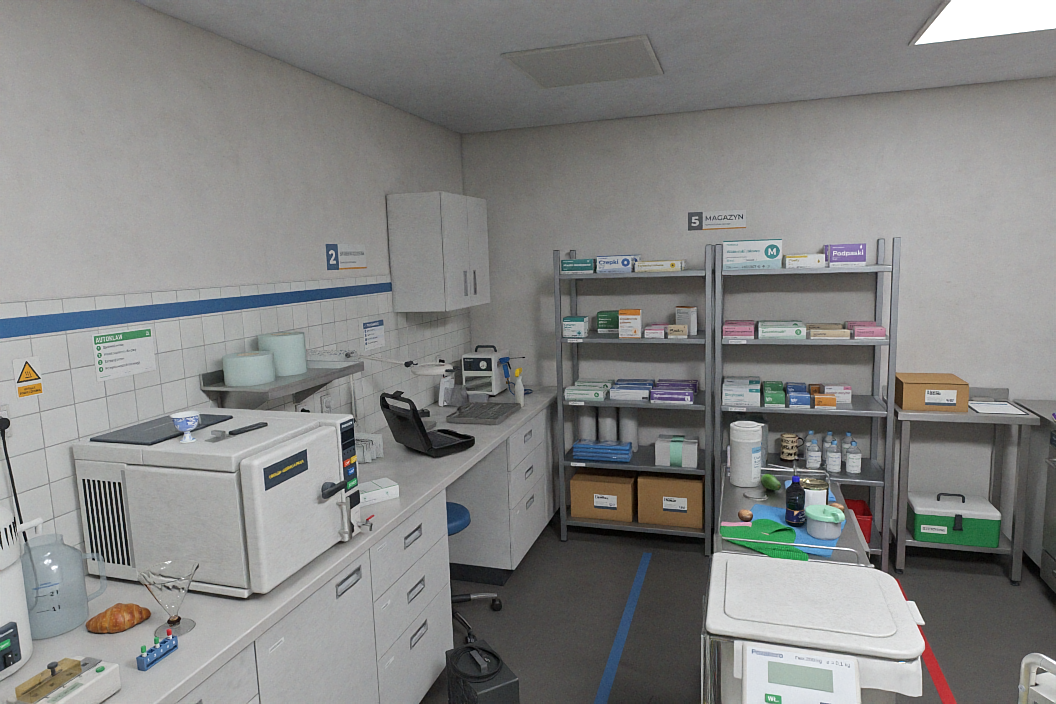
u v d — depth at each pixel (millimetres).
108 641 1595
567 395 4082
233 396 2414
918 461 3900
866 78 3375
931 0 2319
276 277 2737
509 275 4526
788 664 1349
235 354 2404
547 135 4318
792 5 2321
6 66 1729
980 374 3743
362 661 2167
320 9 2209
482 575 3683
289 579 1877
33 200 1798
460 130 4376
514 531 3610
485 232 4022
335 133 3123
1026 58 3105
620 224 4250
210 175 2393
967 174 3635
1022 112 3522
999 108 3551
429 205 3483
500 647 3079
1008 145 3560
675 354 4252
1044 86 3478
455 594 3579
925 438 3872
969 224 3663
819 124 3825
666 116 4076
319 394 3008
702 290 4148
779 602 1626
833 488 2576
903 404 3542
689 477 4043
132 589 1850
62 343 1870
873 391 3896
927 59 3064
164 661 1506
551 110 3867
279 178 2749
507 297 4552
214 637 1596
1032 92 3497
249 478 1689
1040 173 3533
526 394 4282
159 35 2180
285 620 1798
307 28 2383
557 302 3992
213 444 1805
